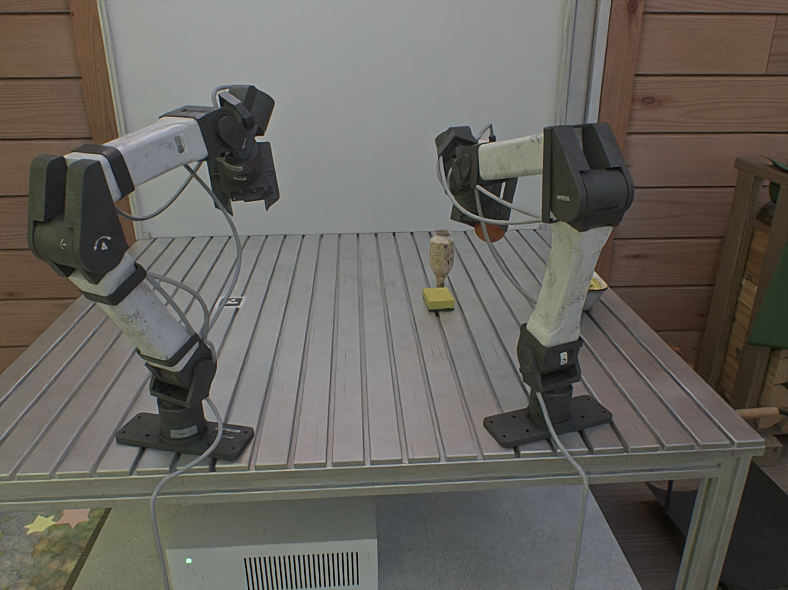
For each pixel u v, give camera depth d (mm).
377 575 1330
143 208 1845
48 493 896
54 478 879
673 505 1863
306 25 1688
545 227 1938
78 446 928
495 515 1572
